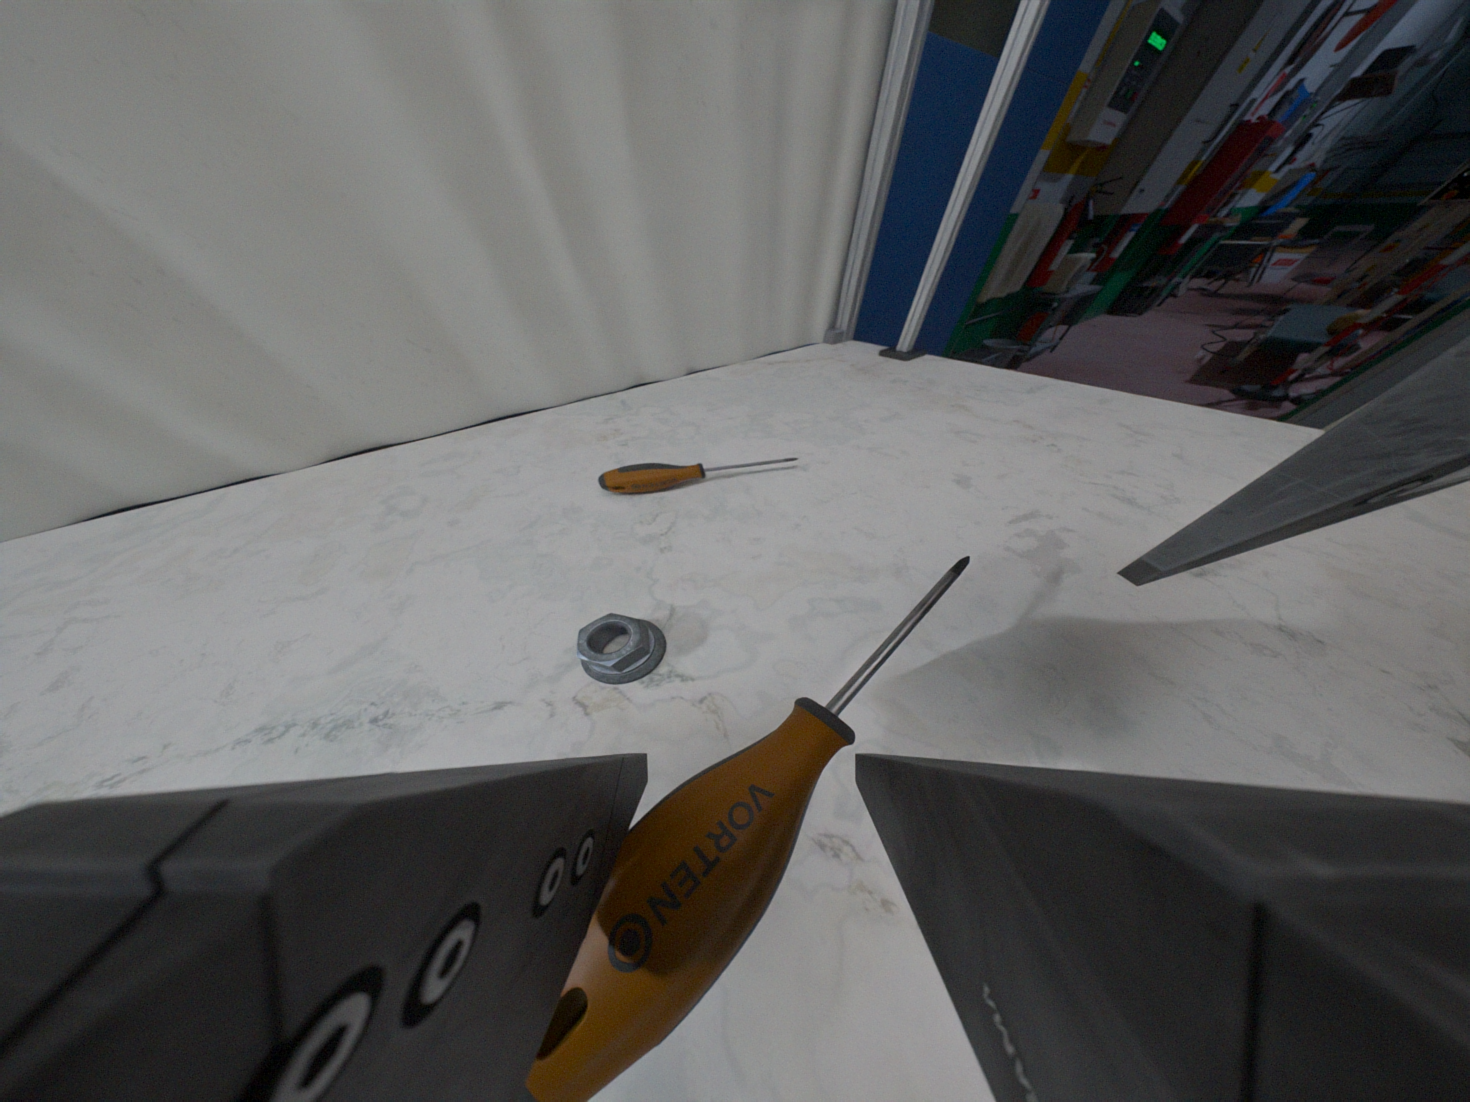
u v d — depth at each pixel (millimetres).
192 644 214
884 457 363
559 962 52
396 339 348
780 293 576
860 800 151
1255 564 245
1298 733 166
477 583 246
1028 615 218
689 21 317
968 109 701
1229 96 1720
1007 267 1822
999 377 533
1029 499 306
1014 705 178
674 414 454
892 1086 101
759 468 352
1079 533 272
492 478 347
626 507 308
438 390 396
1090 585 234
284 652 209
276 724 178
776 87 386
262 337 301
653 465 304
